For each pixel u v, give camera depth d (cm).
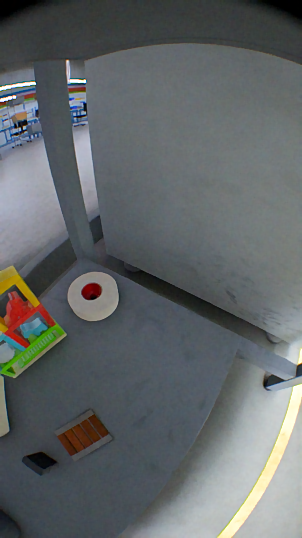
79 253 44.7
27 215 97.1
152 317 35.6
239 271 40.2
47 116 18.2
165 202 37.8
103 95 23.2
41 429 21.9
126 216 46.9
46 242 80.8
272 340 54.2
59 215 95.0
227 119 19.3
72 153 26.1
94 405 25.6
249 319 49.4
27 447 19.3
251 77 11.8
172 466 20.0
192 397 27.0
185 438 22.9
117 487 17.3
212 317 60.5
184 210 36.9
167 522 21.9
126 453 21.2
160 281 68.7
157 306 37.1
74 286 35.6
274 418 39.6
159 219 42.2
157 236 46.5
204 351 31.8
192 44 10.3
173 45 11.3
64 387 26.9
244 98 15.2
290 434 35.4
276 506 19.8
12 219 95.6
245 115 17.3
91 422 23.6
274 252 31.7
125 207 44.7
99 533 10.6
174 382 28.5
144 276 69.8
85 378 28.2
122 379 28.6
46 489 15.0
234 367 50.4
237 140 21.2
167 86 18.5
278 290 37.0
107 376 28.7
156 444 22.3
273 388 42.2
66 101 17.9
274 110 14.3
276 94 12.1
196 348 32.1
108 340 32.5
